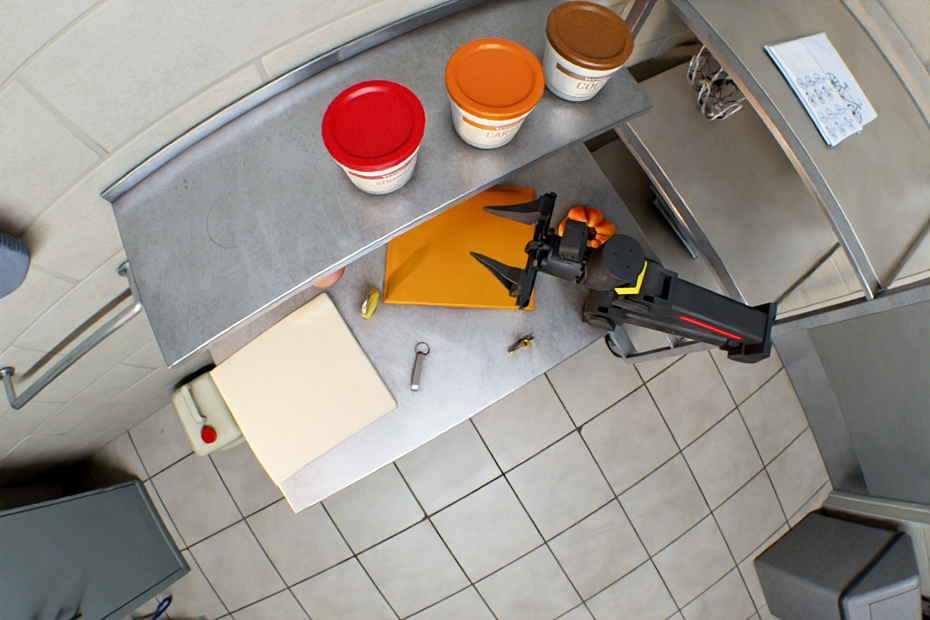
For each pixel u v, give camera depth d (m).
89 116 0.430
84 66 0.364
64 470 1.569
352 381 0.951
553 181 1.038
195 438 1.471
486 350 0.981
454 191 0.621
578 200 1.036
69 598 0.900
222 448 1.612
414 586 1.708
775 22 0.669
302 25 0.534
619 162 1.423
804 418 1.910
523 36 0.663
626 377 1.872
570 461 1.815
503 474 1.793
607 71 0.561
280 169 0.609
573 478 1.807
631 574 1.770
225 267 0.587
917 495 1.306
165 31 0.406
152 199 0.590
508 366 0.980
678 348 1.331
